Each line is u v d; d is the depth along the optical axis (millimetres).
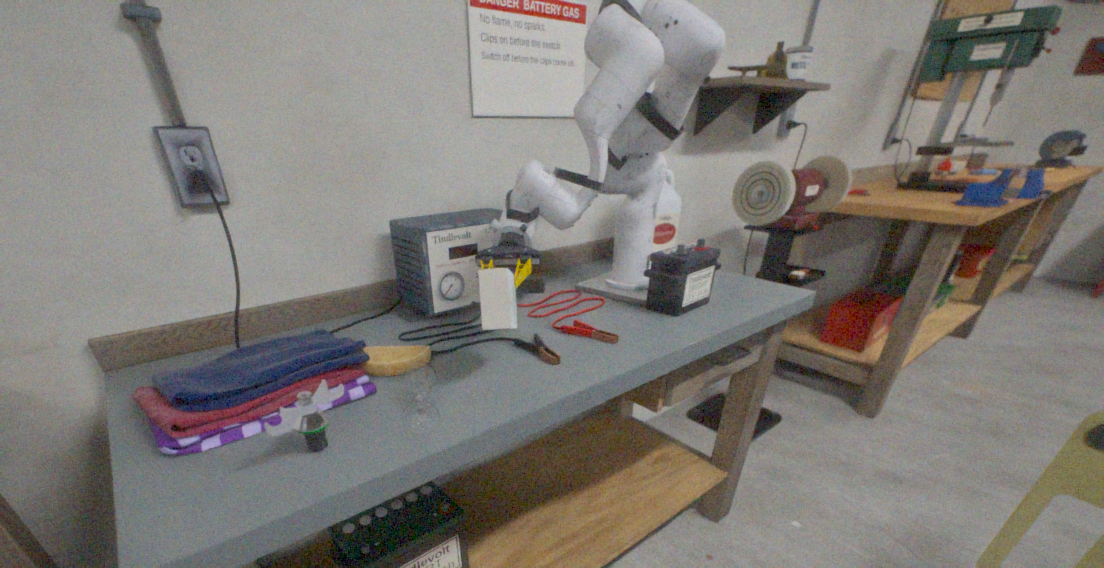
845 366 2234
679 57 820
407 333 995
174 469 608
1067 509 1670
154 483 584
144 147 787
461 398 760
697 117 1566
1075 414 2213
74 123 730
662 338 966
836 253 2804
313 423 608
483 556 1230
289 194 943
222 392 698
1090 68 3653
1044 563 1467
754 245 2164
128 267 836
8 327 776
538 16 1100
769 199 1554
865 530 1590
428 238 966
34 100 697
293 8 832
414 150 1058
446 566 1120
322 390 635
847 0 1837
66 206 760
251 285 968
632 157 1063
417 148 1061
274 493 566
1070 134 3080
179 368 868
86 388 870
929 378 2541
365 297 1105
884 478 1823
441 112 1060
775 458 1941
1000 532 690
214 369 762
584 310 1100
